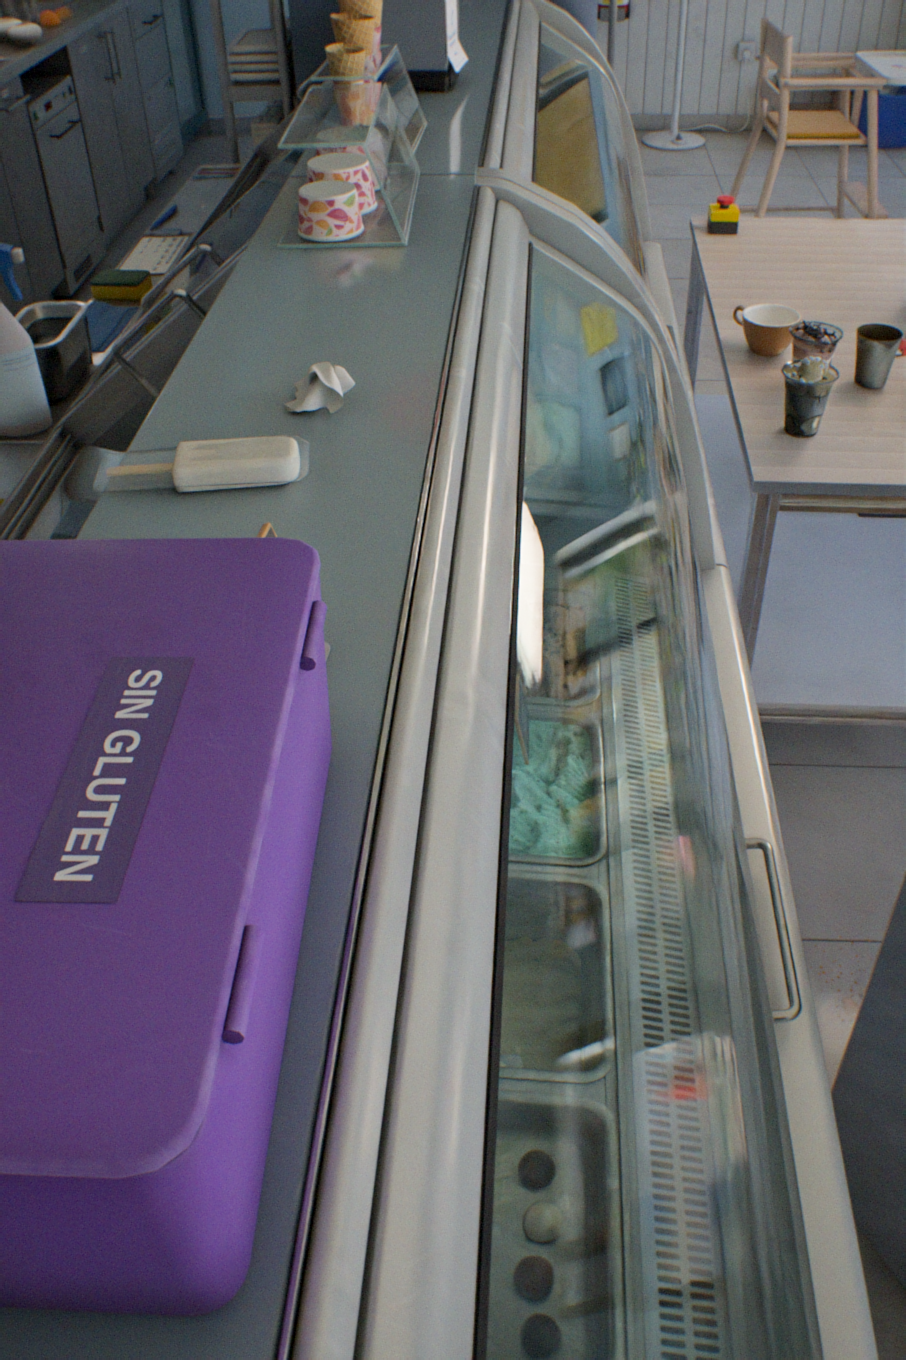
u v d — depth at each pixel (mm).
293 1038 484
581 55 2435
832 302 2487
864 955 2047
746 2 5748
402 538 775
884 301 2487
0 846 405
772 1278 591
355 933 525
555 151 1804
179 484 821
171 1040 343
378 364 984
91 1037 345
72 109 4393
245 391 953
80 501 1211
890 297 2503
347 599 723
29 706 463
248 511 807
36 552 550
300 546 547
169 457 855
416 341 1019
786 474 1929
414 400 930
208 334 1045
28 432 1685
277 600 514
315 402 914
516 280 1215
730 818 858
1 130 3822
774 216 5057
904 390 2157
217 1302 388
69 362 1772
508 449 944
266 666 478
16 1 4162
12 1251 359
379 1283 423
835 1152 1021
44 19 4314
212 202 2507
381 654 680
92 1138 319
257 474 822
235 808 417
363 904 545
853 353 2286
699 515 1636
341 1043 488
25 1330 394
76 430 1616
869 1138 1579
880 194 5275
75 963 366
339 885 547
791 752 2451
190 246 2187
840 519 2715
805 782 2382
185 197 2542
